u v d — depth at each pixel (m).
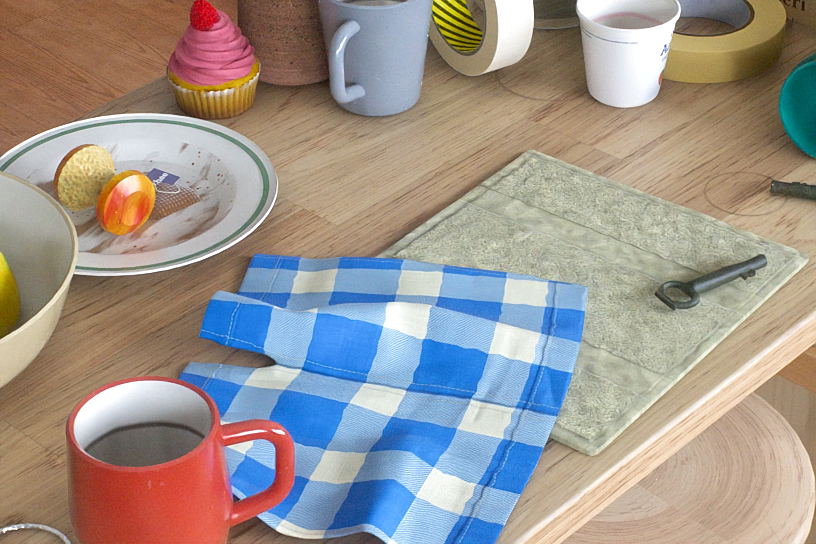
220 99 1.428
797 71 1.366
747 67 1.480
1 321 1.183
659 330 1.222
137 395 1.046
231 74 1.424
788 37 1.536
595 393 1.172
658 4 1.453
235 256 1.298
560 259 1.285
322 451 1.133
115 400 1.042
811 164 1.385
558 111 1.447
